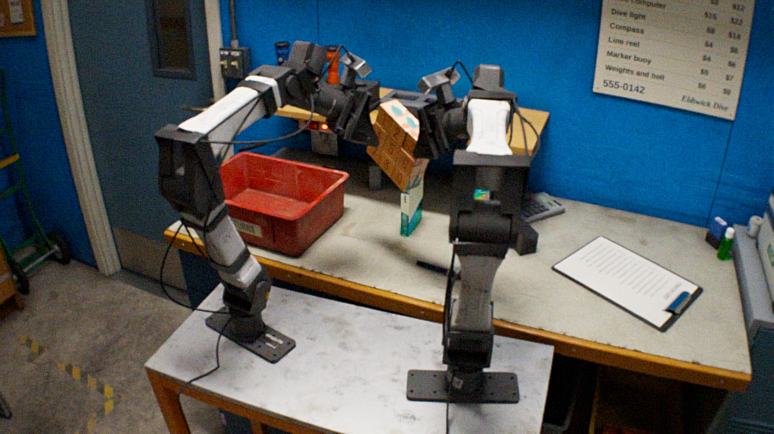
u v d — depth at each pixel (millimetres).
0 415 1907
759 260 1225
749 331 1053
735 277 1227
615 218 1490
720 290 1186
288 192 1578
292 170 1540
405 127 1127
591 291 1205
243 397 955
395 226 1463
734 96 1243
